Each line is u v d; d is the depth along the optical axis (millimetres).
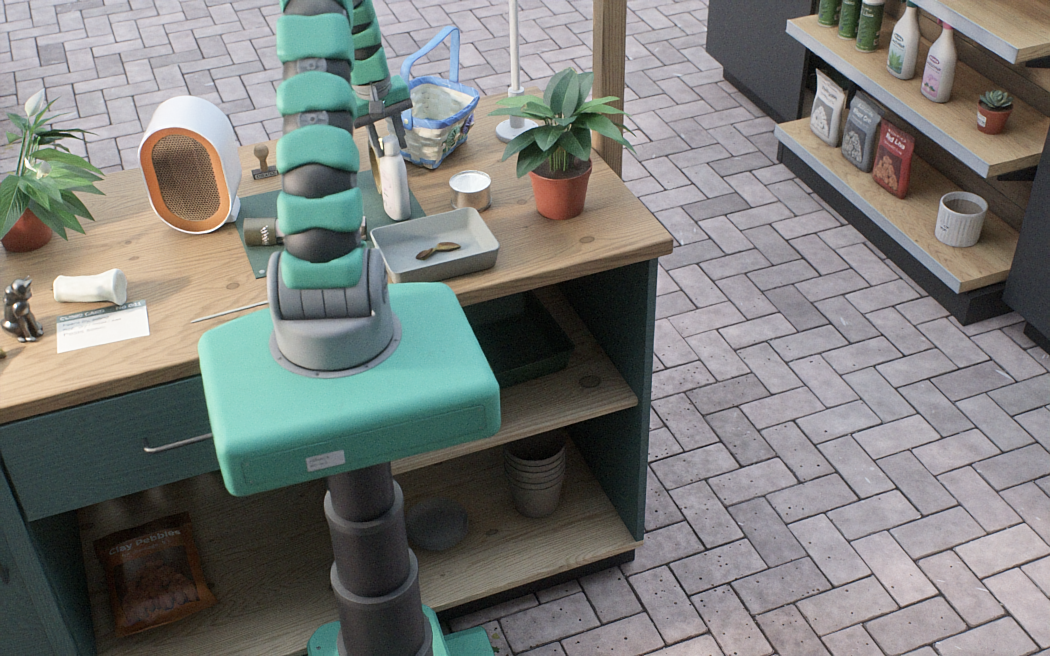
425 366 1659
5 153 4419
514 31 2380
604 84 2358
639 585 2771
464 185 2284
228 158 2201
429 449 1657
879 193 3751
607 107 2216
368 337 1646
